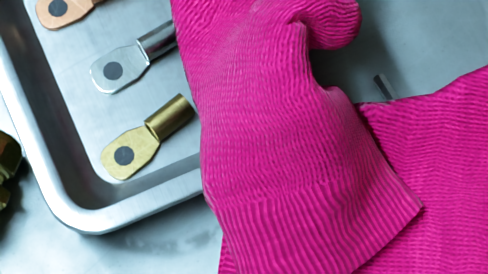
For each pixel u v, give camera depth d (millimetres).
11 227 467
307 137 417
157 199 447
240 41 424
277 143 421
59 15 486
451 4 495
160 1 490
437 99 461
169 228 467
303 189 428
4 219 467
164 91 479
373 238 448
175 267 462
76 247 464
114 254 464
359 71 486
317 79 485
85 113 476
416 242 456
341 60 487
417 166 463
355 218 443
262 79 413
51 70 481
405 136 462
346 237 441
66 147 468
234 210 435
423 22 492
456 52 488
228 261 453
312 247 438
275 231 436
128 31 486
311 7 415
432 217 458
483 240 452
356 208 442
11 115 457
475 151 464
